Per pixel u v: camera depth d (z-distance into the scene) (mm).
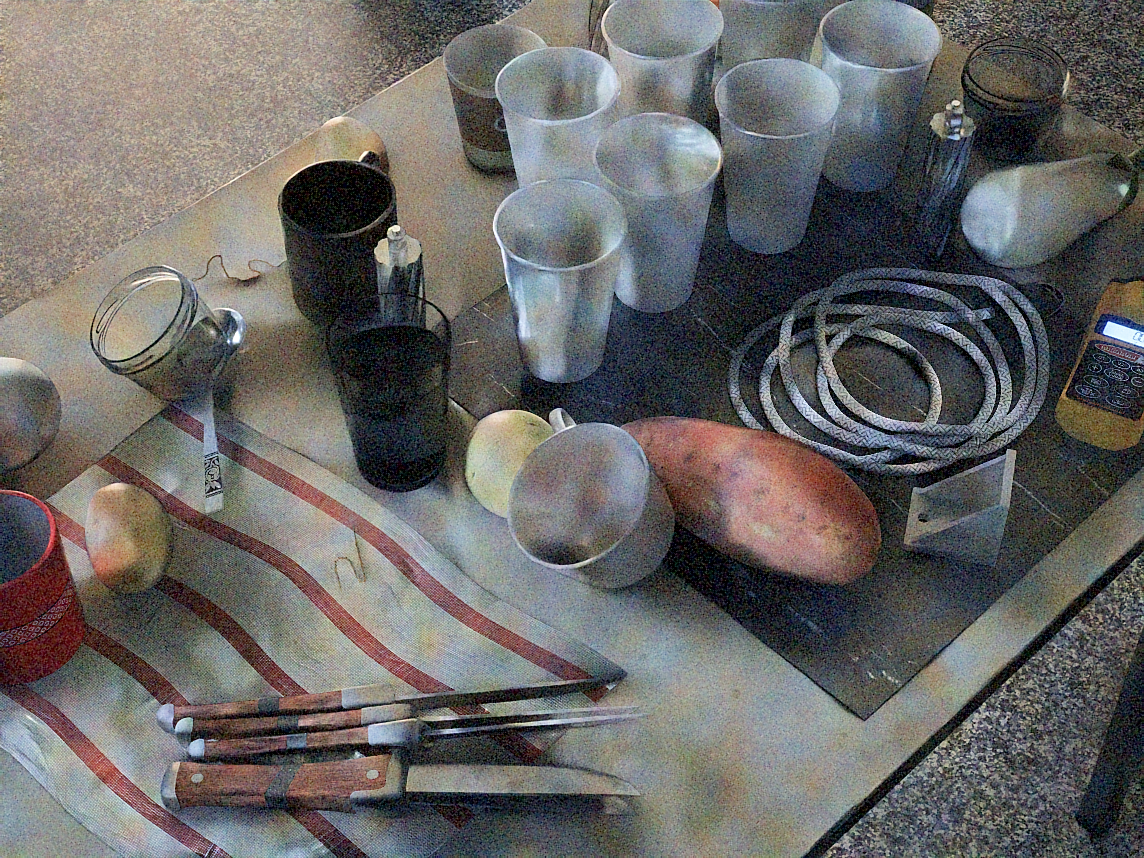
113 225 2641
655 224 1408
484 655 1288
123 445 1405
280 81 2833
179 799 1177
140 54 2874
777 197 1476
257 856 1194
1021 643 1294
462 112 1553
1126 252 1530
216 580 1329
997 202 1461
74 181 2697
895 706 1263
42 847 1200
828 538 1264
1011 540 1346
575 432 1304
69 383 1446
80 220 2647
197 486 1382
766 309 1489
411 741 1183
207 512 1359
